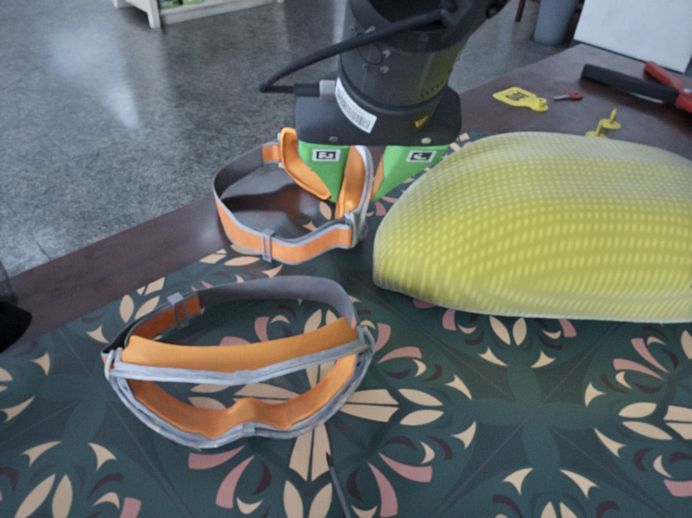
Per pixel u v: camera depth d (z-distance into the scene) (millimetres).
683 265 365
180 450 340
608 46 3489
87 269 465
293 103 2829
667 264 364
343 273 474
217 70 3116
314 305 443
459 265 386
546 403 380
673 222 360
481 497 326
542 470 341
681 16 3128
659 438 363
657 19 3223
